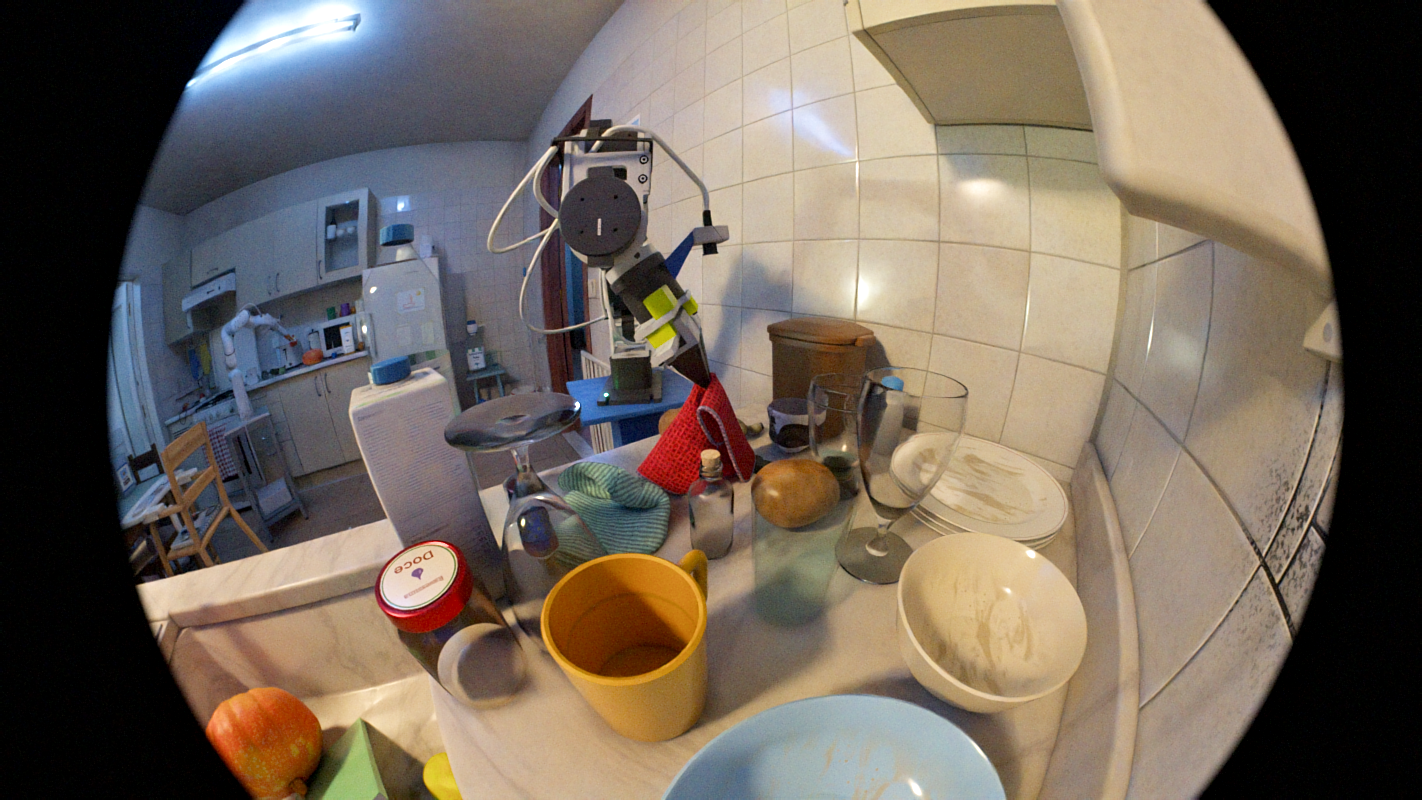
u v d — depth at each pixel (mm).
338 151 1064
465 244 2249
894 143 448
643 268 304
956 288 450
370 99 808
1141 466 156
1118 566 126
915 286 501
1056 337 344
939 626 193
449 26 639
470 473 197
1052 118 226
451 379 259
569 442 2414
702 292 911
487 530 210
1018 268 366
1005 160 326
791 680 177
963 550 219
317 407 1282
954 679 112
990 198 366
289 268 1001
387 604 99
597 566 166
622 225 224
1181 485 86
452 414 182
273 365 1148
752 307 788
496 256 2474
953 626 190
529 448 2288
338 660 152
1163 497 106
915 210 463
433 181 1861
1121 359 254
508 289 2635
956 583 216
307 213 991
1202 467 67
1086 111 170
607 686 100
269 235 771
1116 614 97
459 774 76
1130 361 222
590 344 1605
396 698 186
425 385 164
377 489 137
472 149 1988
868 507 359
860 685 166
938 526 287
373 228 1577
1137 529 132
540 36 989
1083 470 294
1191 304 89
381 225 1663
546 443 2379
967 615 195
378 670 193
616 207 219
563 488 368
